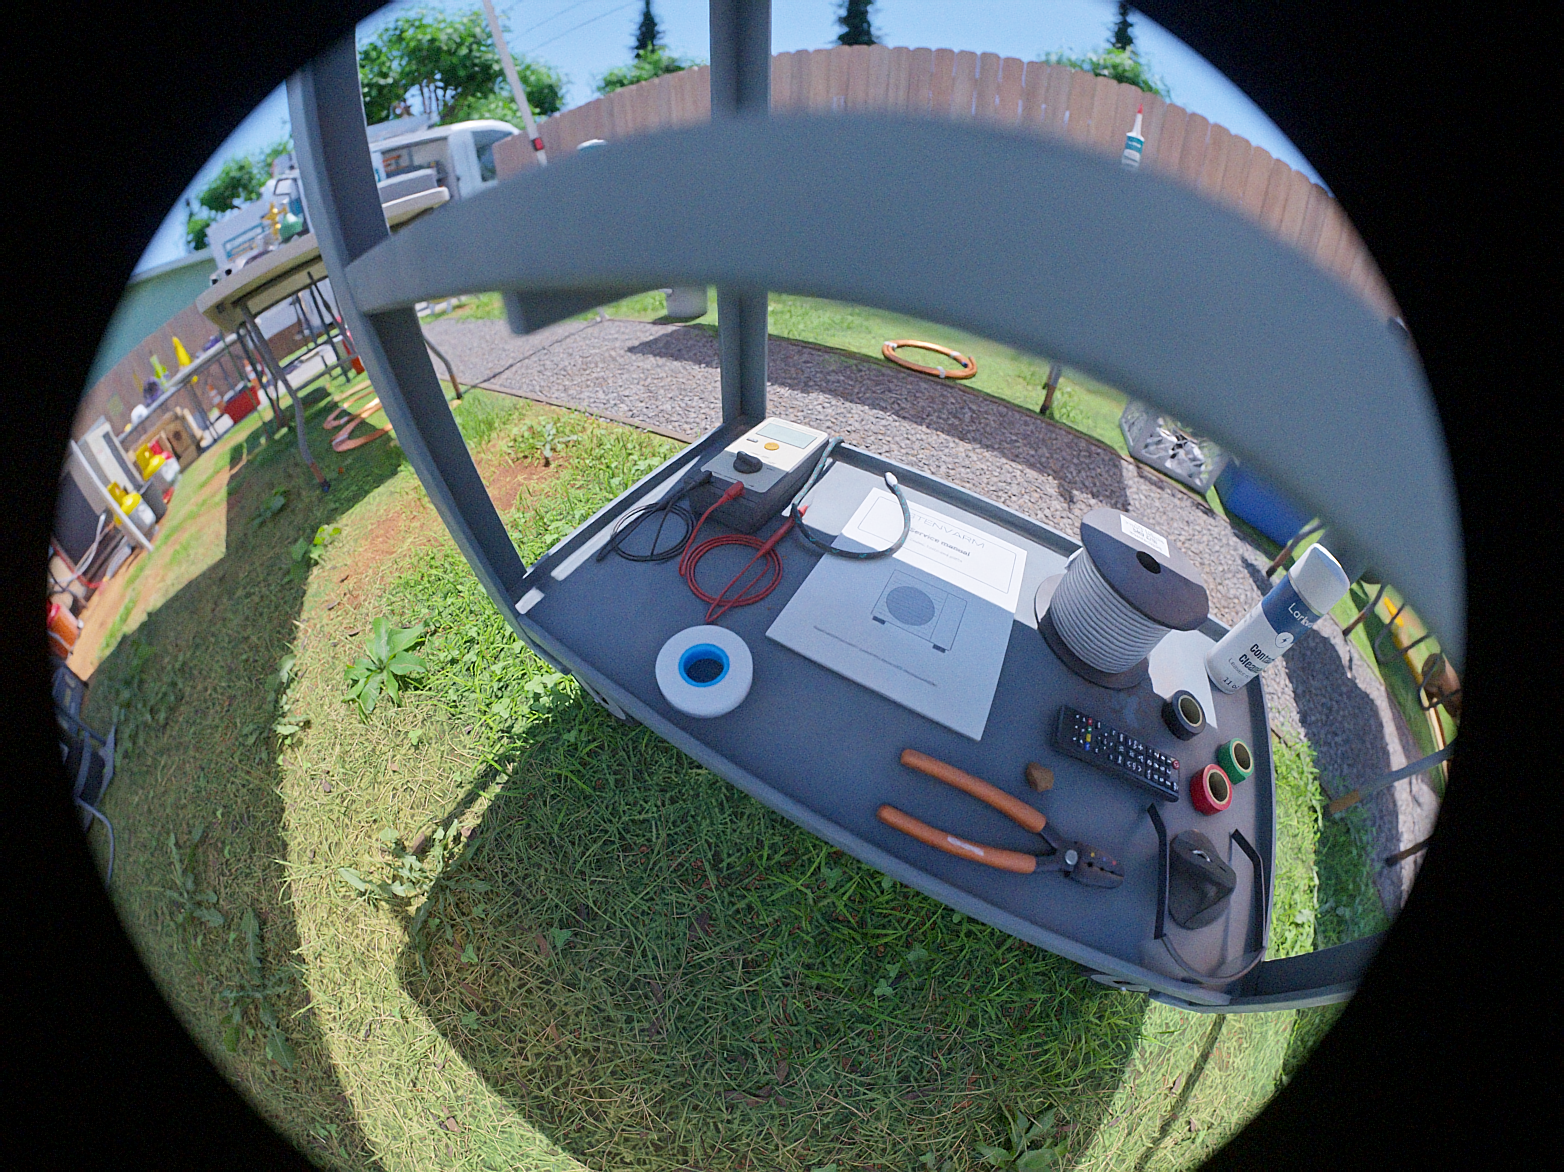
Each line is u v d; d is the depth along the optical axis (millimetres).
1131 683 361
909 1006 345
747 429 656
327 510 898
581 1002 344
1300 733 452
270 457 1233
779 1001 351
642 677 381
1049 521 848
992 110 1347
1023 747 333
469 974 343
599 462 940
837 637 403
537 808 485
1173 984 169
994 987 345
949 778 307
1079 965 321
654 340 1576
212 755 441
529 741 542
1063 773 315
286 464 1156
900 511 522
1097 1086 233
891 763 331
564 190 63
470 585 685
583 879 435
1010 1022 312
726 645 379
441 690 585
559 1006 338
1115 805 290
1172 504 953
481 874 422
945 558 471
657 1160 228
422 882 392
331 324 3582
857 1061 309
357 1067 220
